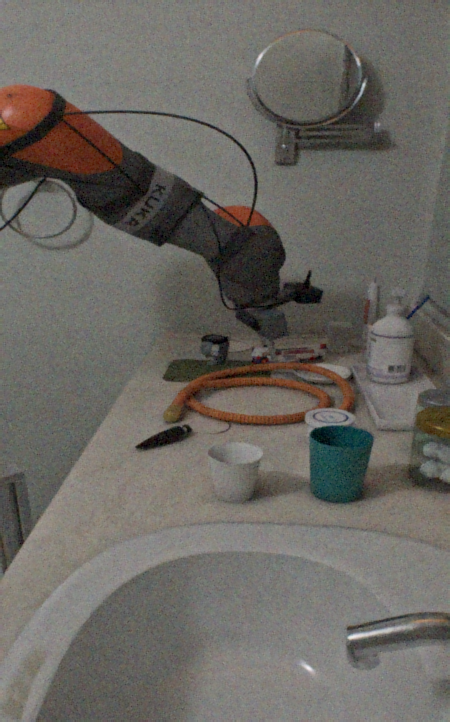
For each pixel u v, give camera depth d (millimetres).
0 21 1259
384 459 855
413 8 1205
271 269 1056
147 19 1241
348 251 1418
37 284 1499
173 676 620
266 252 1029
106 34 1257
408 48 1235
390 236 1397
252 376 1194
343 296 1465
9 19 1256
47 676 472
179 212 975
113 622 575
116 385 1606
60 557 638
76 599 555
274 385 1143
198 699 600
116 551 625
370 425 969
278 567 633
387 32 1225
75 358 1580
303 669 628
